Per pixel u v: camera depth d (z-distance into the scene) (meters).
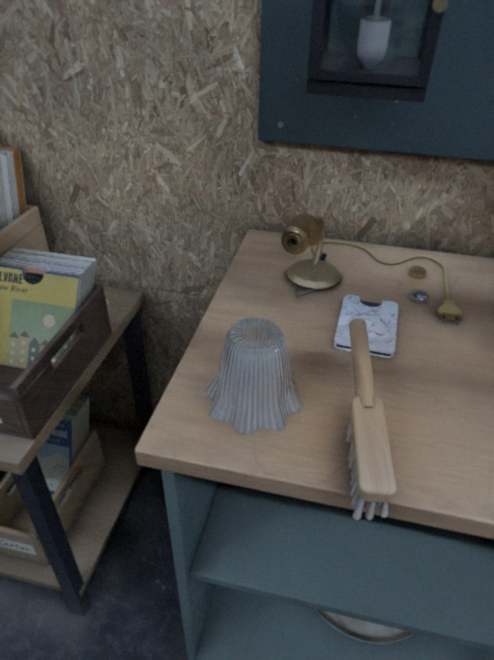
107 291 1.200
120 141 0.994
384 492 0.475
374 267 0.916
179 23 0.846
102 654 1.127
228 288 0.852
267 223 1.027
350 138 0.875
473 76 0.779
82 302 0.959
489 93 0.787
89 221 1.123
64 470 1.265
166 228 1.089
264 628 1.075
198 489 0.817
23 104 0.994
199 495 0.831
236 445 0.588
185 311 1.214
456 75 0.783
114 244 1.145
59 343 0.873
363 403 0.562
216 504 0.945
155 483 1.484
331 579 0.837
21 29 0.910
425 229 0.960
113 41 0.886
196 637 1.006
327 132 0.877
